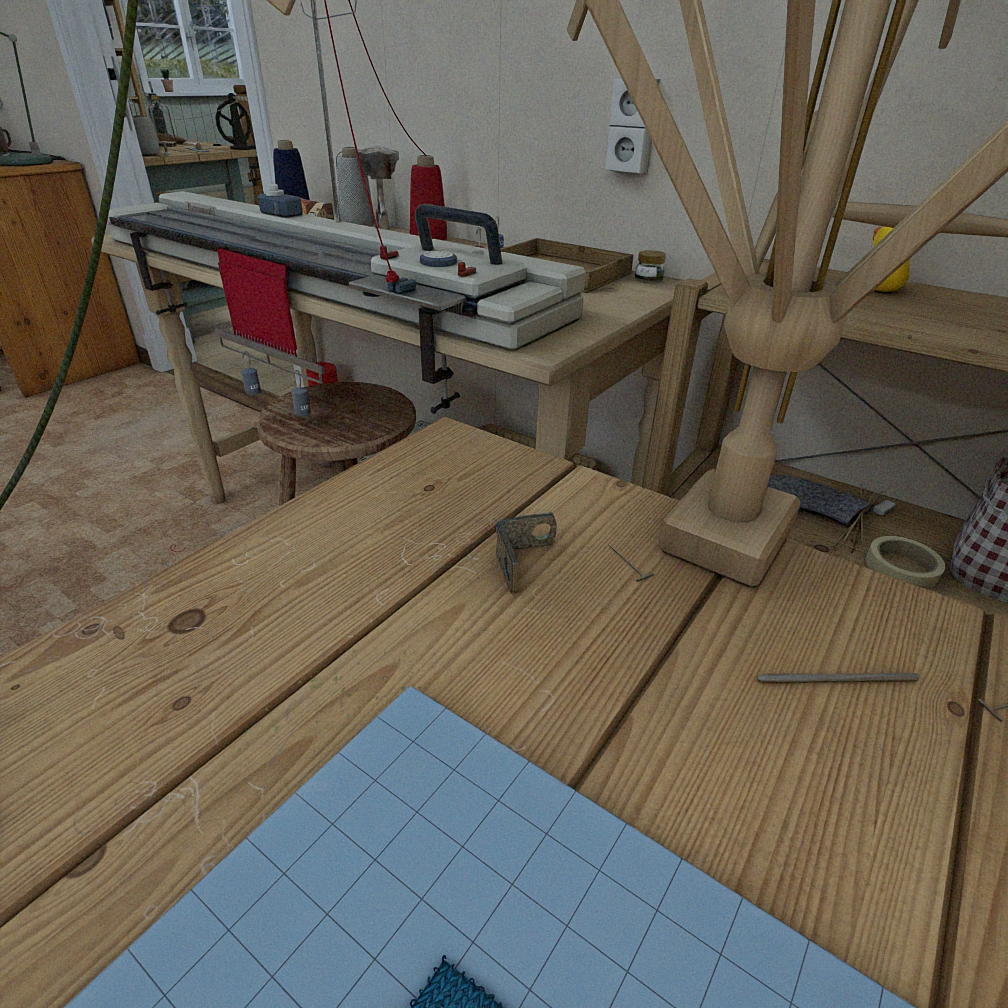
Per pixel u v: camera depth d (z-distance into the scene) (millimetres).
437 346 930
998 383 1001
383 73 1398
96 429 2182
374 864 258
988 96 866
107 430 2177
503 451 564
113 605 395
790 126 247
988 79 859
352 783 287
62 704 333
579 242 1306
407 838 267
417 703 324
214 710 332
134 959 229
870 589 421
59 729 321
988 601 923
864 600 412
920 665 368
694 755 316
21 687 342
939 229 285
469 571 428
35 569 1577
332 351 1925
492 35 1222
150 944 233
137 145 2240
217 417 2274
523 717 332
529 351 877
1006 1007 232
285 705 336
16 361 2311
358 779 288
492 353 878
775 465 1234
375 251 1083
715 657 369
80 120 2164
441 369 984
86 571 1575
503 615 394
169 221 1286
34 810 286
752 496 419
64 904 254
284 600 401
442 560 437
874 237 946
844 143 313
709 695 347
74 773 301
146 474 1950
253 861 258
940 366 1036
